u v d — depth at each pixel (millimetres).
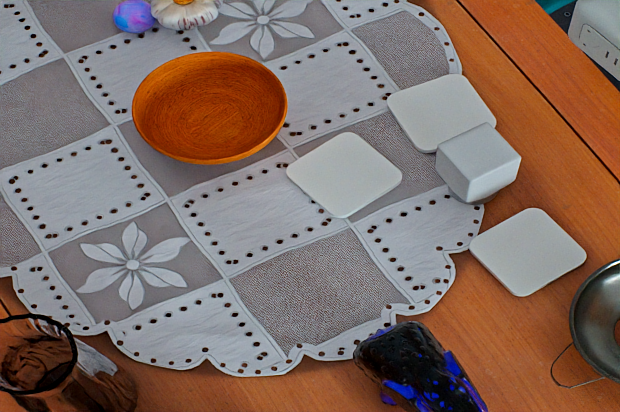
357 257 1161
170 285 1159
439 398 990
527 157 1191
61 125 1222
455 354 1124
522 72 1226
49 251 1173
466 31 1242
